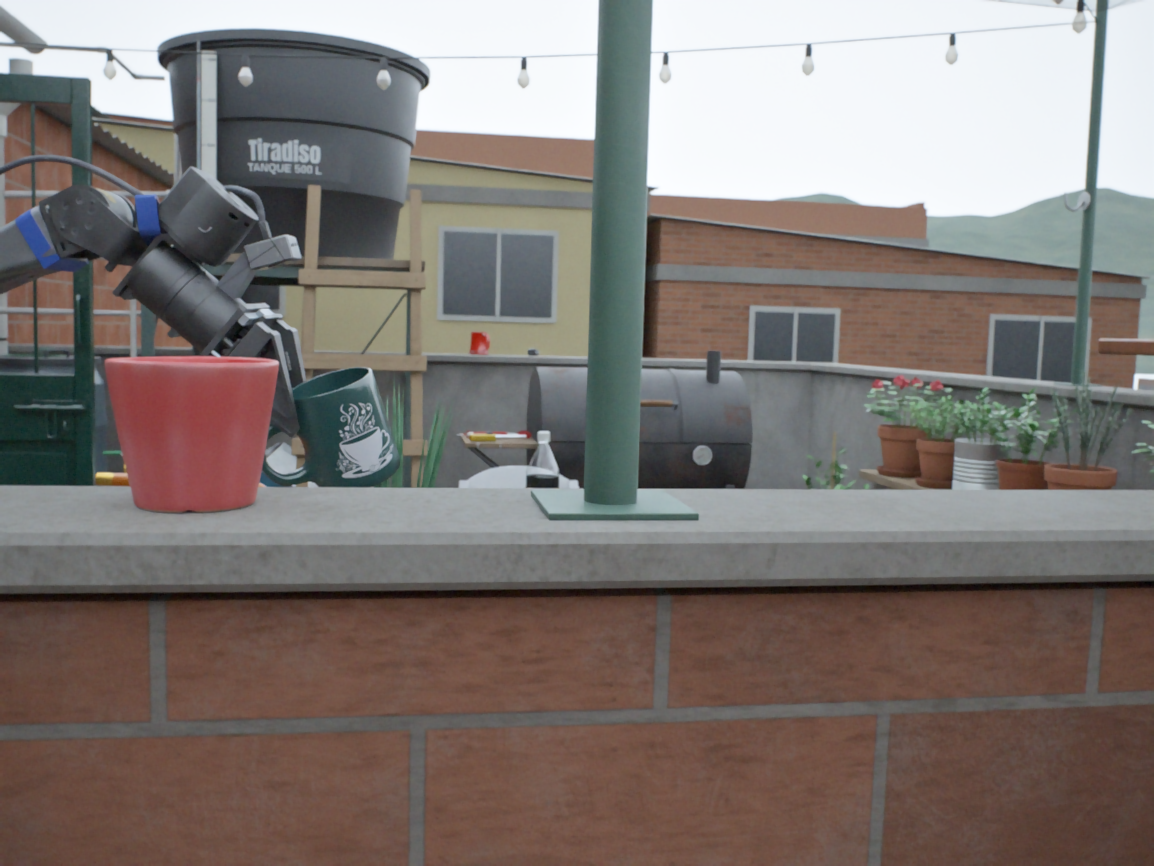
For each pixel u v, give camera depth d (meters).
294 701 0.656
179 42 3.792
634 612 0.685
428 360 4.920
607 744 0.691
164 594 0.653
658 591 0.698
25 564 0.592
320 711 0.659
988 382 3.615
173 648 0.641
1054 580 0.700
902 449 3.779
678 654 0.692
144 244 0.989
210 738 0.650
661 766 0.698
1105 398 3.003
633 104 0.697
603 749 0.691
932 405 3.734
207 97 3.758
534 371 4.465
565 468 4.226
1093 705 0.745
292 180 3.837
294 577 0.617
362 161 3.951
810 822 0.719
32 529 0.606
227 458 0.671
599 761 0.691
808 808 0.718
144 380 0.648
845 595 0.707
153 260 0.960
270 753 0.657
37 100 3.047
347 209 3.962
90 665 0.634
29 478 3.153
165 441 0.656
